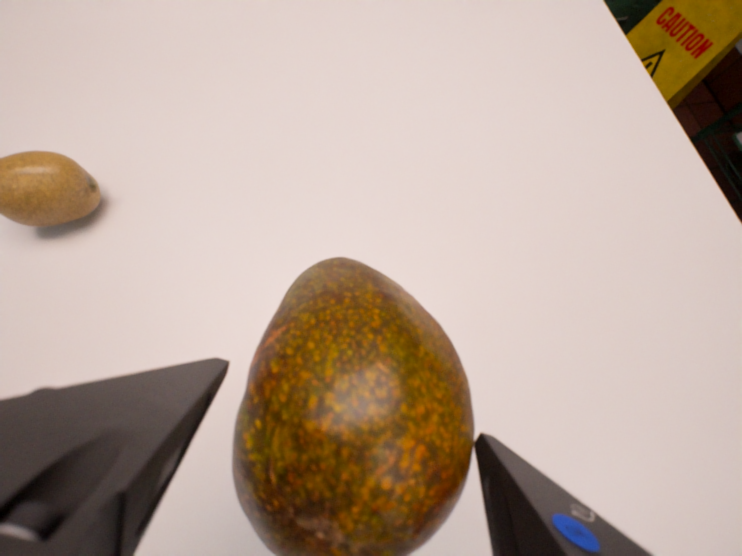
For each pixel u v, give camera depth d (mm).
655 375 250
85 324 219
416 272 254
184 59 292
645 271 276
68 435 57
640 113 329
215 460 204
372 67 311
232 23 310
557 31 353
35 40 282
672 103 1402
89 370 212
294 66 302
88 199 223
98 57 283
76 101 268
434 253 261
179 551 189
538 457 224
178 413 71
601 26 362
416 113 300
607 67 344
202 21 307
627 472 227
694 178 311
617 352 252
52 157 206
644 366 251
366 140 286
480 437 109
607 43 355
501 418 229
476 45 334
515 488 87
